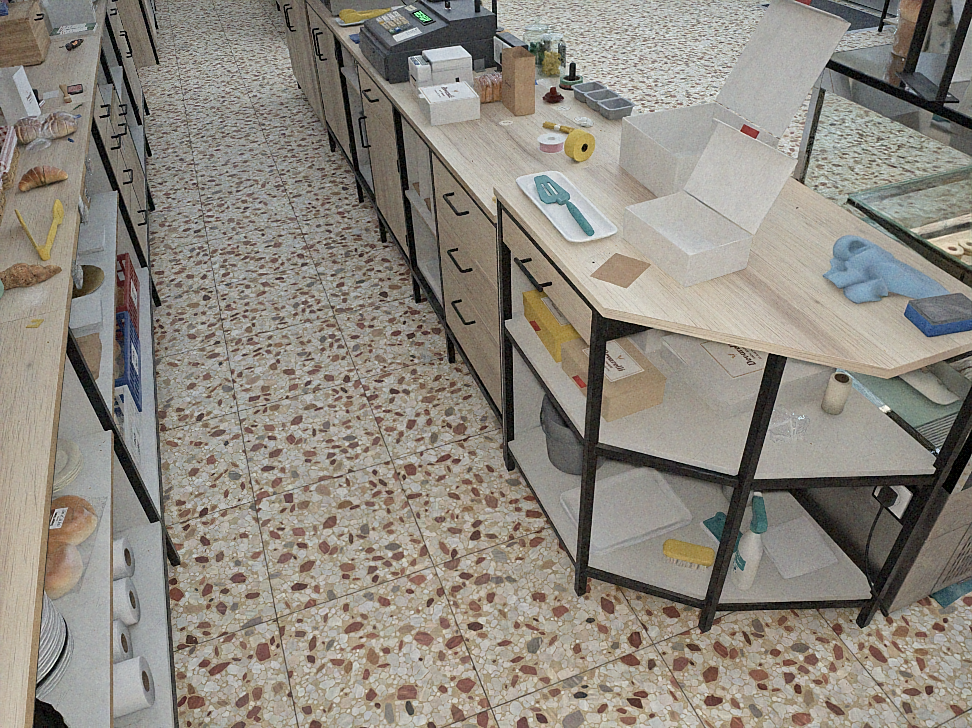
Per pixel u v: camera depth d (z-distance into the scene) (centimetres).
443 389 272.7
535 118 234.2
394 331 301.6
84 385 172.0
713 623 195.1
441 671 187.9
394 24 272.4
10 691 92.5
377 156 313.4
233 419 264.6
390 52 259.1
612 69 542.5
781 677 182.6
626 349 177.7
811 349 126.8
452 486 236.2
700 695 180.1
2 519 114.9
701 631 193.2
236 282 335.7
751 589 186.6
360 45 290.7
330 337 300.3
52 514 153.0
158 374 286.3
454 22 260.8
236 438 257.0
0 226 192.6
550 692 182.5
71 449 171.5
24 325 156.6
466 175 203.8
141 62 597.2
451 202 223.4
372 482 238.8
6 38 298.4
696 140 189.8
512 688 183.7
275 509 231.6
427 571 211.7
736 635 192.0
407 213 289.6
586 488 175.0
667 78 523.3
